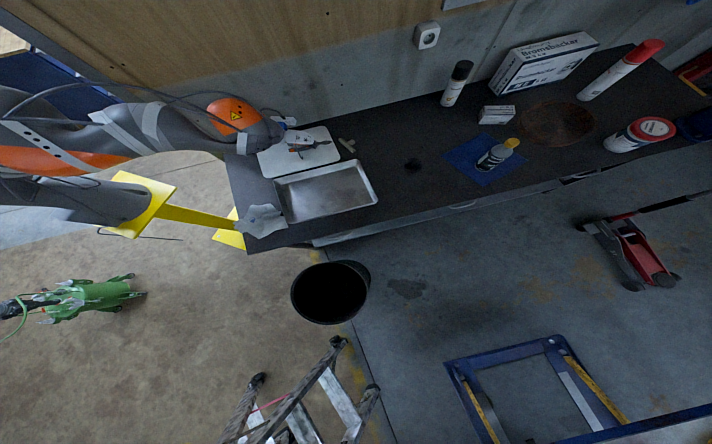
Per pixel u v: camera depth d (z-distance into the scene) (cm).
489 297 149.1
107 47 53.5
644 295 142.2
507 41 81.0
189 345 154.8
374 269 161.2
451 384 135.4
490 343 140.6
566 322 140.9
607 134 84.9
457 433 127.7
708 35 106.9
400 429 130.4
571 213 162.6
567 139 85.0
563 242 156.6
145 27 51.5
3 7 43.1
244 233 83.9
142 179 96.1
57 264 183.3
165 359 153.1
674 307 138.8
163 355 154.1
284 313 156.5
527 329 141.4
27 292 177.4
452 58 82.5
